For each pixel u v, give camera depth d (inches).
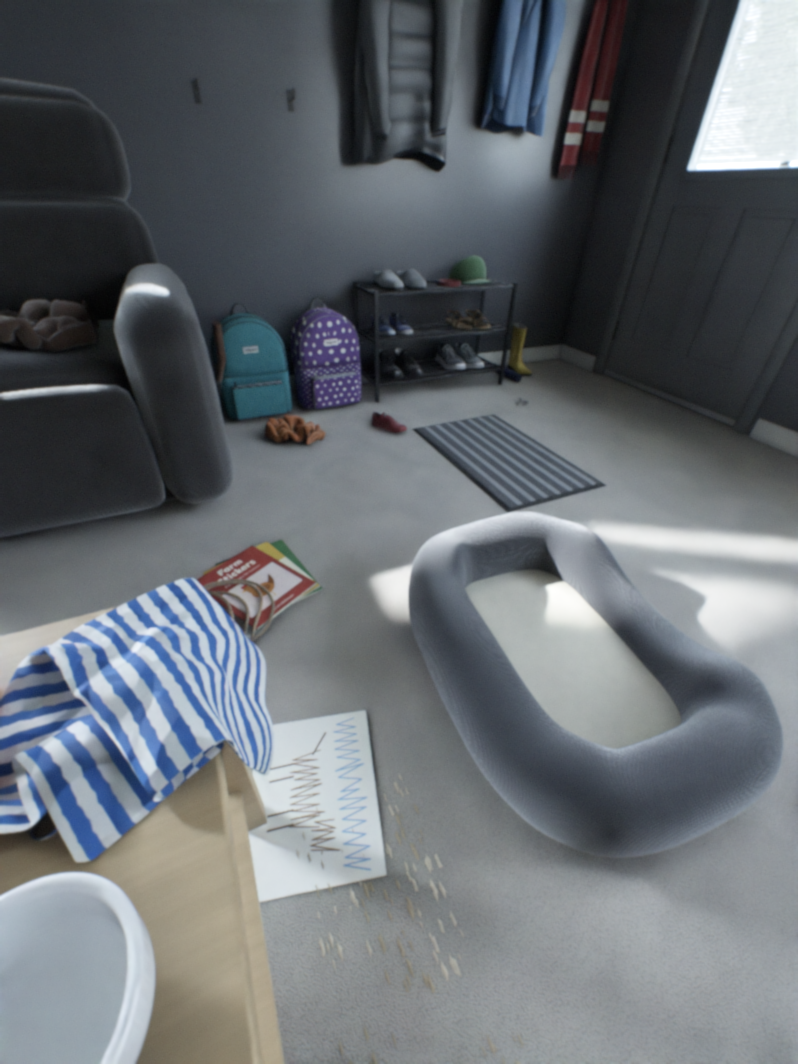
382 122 69.39
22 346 46.41
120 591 46.07
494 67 73.14
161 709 12.87
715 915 26.03
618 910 26.13
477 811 30.20
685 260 82.63
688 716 31.83
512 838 28.97
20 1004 8.82
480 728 29.10
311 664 39.37
